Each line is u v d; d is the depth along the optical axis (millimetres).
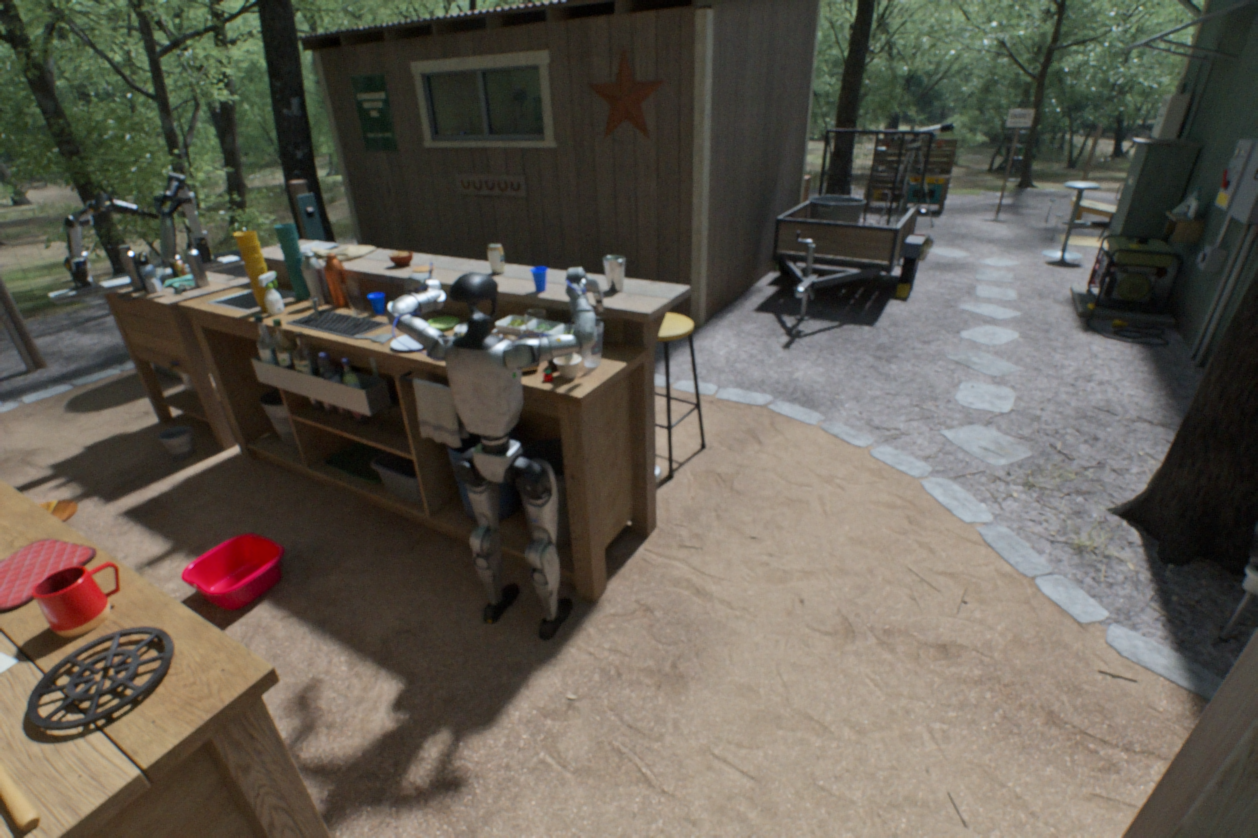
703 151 4415
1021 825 1568
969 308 5306
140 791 846
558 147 5012
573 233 5297
